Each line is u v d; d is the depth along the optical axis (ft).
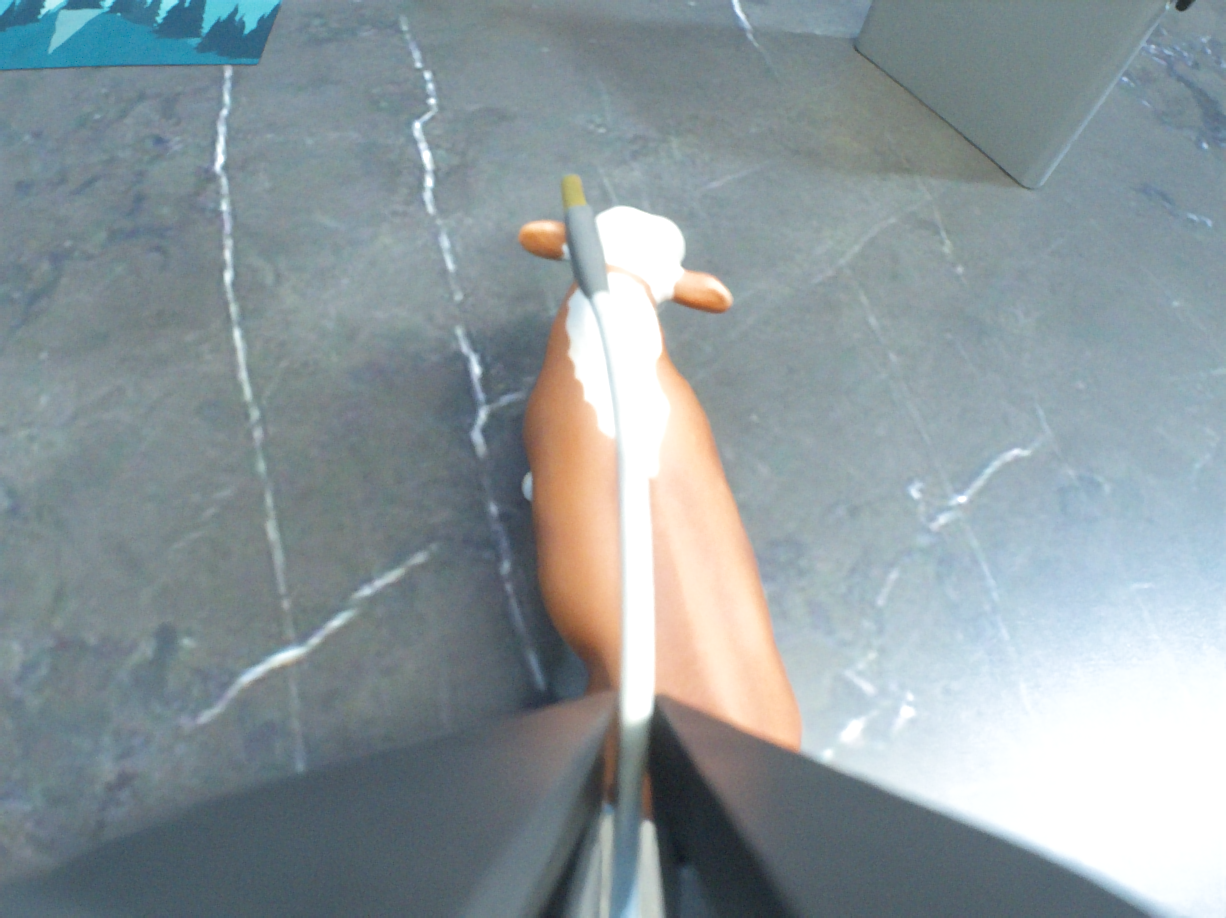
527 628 0.654
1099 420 0.809
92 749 0.574
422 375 0.745
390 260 0.799
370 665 0.628
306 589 0.648
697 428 0.493
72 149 0.829
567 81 0.943
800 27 1.046
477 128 0.893
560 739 0.237
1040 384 0.820
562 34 0.984
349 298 0.774
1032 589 0.716
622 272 0.505
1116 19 0.742
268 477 0.686
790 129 0.948
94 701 0.590
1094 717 0.668
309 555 0.660
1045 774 0.642
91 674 0.598
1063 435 0.795
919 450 0.767
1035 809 0.628
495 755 0.211
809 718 0.645
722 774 0.208
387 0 0.985
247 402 0.715
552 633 0.654
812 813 0.176
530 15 0.995
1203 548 0.756
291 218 0.811
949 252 0.888
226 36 0.927
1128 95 1.087
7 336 0.719
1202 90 1.132
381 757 0.195
